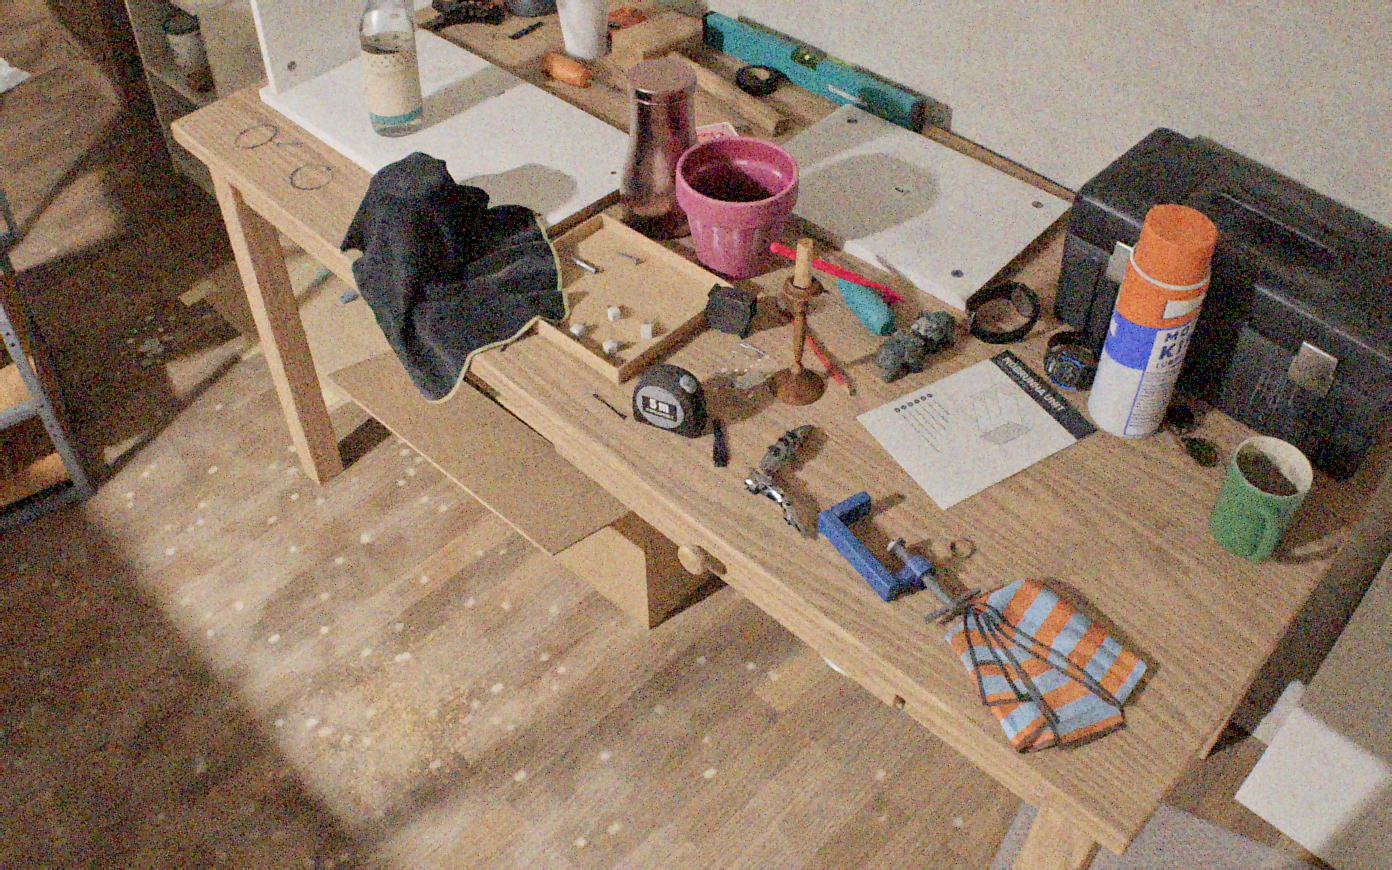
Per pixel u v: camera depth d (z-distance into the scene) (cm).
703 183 145.4
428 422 189.9
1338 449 119.2
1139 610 110.8
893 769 183.7
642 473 123.6
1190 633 108.8
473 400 196.6
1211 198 125.6
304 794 180.7
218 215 287.4
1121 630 109.3
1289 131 132.2
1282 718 180.5
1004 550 116.2
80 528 218.0
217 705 191.6
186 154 294.8
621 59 177.8
